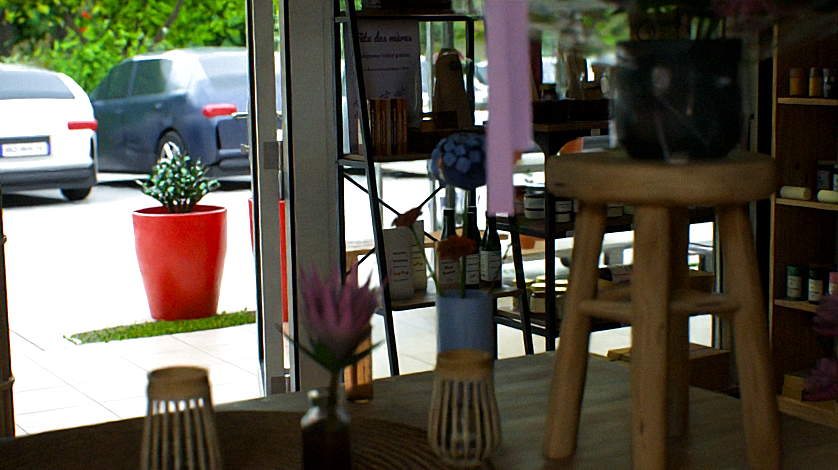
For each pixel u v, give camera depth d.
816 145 4.873
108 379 5.602
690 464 1.851
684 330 1.943
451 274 3.996
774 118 4.764
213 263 6.717
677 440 1.961
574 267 1.851
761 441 1.808
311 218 4.268
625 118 1.768
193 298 6.700
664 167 1.678
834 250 4.976
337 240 4.043
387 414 2.124
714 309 1.774
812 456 1.876
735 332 1.807
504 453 1.915
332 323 1.651
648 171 1.681
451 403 1.893
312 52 4.209
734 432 1.996
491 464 1.844
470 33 4.184
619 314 1.778
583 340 1.865
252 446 1.944
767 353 1.805
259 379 5.175
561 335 1.870
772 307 4.849
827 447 1.916
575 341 1.860
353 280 1.734
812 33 4.805
